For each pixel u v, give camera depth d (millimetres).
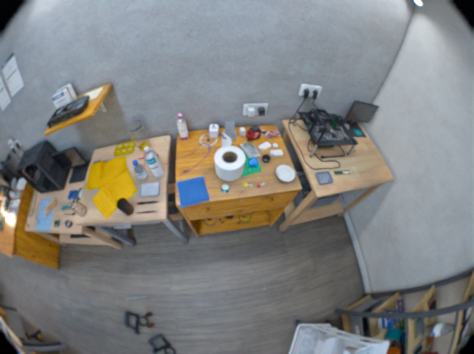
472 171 291
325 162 984
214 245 1456
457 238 382
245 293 1254
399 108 824
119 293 1110
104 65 570
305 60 782
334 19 541
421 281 614
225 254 1422
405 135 830
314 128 958
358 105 970
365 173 971
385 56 687
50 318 645
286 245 1491
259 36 650
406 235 860
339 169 966
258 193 902
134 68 654
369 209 1294
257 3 494
